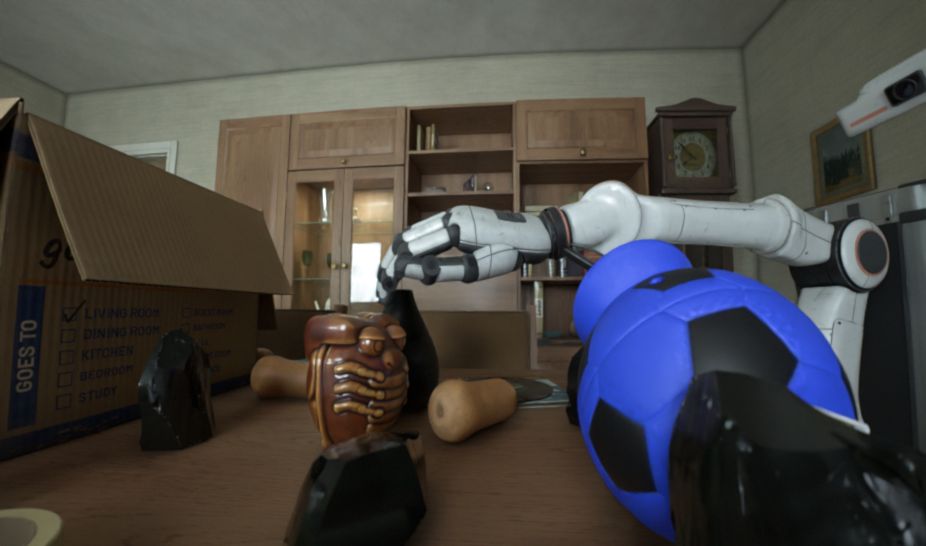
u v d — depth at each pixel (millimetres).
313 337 308
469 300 1953
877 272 460
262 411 443
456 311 912
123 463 282
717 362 148
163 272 362
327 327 302
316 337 307
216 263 449
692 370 153
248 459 301
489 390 383
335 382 295
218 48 2332
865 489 88
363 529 171
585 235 437
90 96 2750
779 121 2000
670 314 172
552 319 2268
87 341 341
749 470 104
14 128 284
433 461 309
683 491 127
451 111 2113
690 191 1990
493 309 1938
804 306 512
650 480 161
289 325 917
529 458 315
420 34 2263
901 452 90
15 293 284
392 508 180
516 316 889
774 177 2050
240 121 2163
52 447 307
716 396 118
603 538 201
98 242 305
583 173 2134
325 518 164
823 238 478
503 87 2439
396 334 345
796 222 464
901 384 476
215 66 2512
